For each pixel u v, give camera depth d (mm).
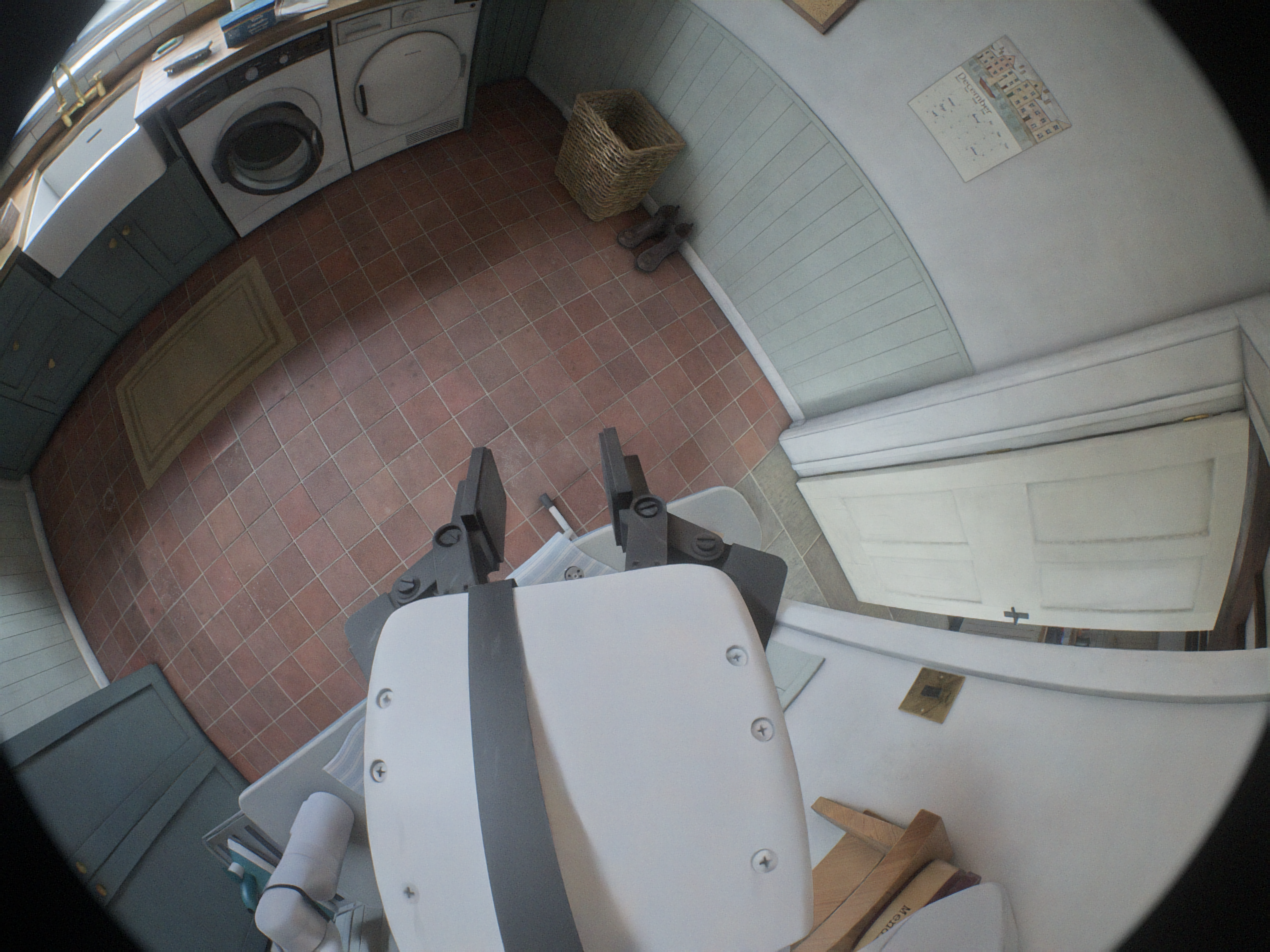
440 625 90
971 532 1220
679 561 131
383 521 1280
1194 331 262
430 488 1356
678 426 1758
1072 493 783
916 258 1045
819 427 1714
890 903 152
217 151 640
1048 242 639
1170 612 446
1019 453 929
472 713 68
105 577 675
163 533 875
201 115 461
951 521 1290
